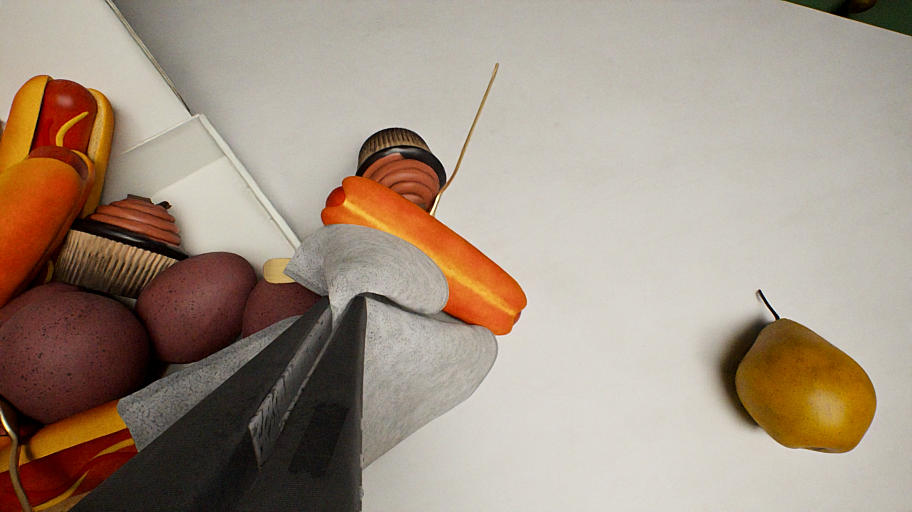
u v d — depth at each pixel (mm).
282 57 383
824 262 326
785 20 437
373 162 271
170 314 228
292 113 358
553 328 295
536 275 310
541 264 314
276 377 100
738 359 292
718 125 376
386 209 241
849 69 412
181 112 289
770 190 350
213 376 176
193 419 85
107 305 205
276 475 72
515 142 357
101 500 67
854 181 358
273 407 95
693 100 386
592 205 336
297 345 114
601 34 415
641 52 408
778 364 244
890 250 333
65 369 184
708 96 389
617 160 355
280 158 340
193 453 76
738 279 317
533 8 425
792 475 265
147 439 156
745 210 341
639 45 411
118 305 212
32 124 220
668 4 438
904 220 345
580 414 273
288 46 389
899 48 428
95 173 251
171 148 302
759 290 312
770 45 420
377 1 418
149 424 157
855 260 328
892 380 292
